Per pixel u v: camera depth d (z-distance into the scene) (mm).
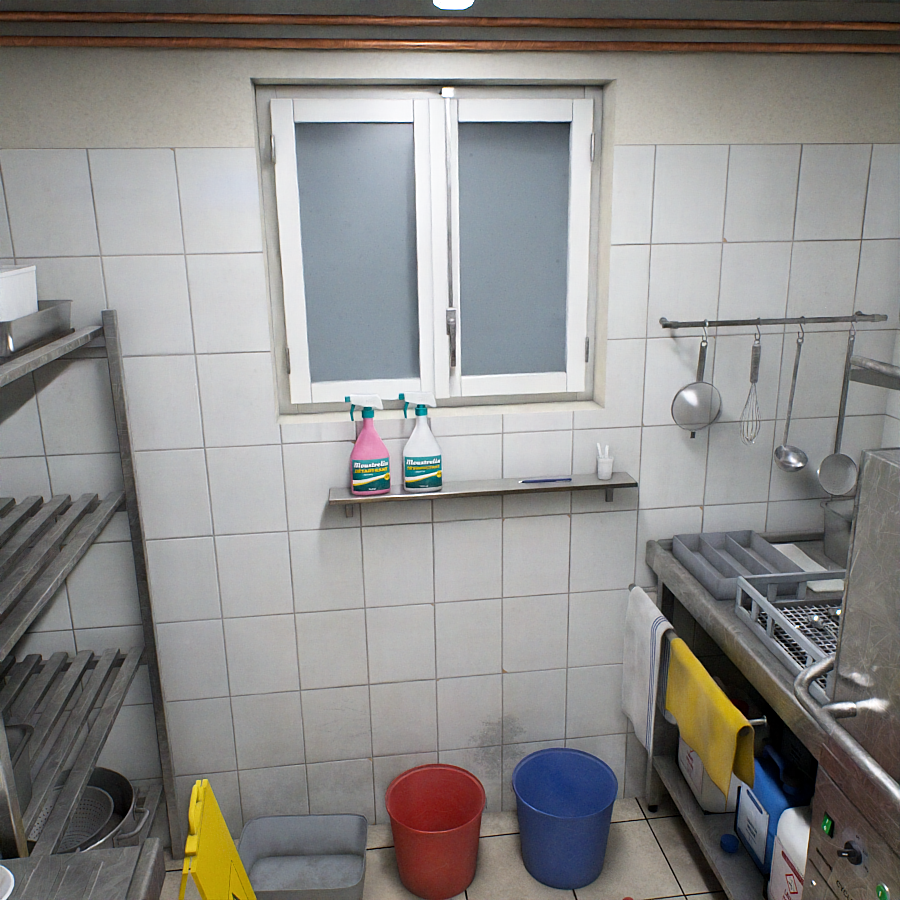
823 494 2454
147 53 1908
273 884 2340
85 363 2077
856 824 1386
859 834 1379
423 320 2225
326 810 2527
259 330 2111
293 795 2497
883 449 1326
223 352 2114
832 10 2081
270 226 2153
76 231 1992
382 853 2449
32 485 2143
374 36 1961
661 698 2198
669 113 2098
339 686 2417
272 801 2493
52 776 1742
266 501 2236
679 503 2400
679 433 2340
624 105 2078
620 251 2177
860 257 2268
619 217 2152
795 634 1724
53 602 2235
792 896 1860
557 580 2416
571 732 2566
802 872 1812
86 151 1947
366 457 2153
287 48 1943
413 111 2082
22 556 2190
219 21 1876
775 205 2198
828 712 1359
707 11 2043
